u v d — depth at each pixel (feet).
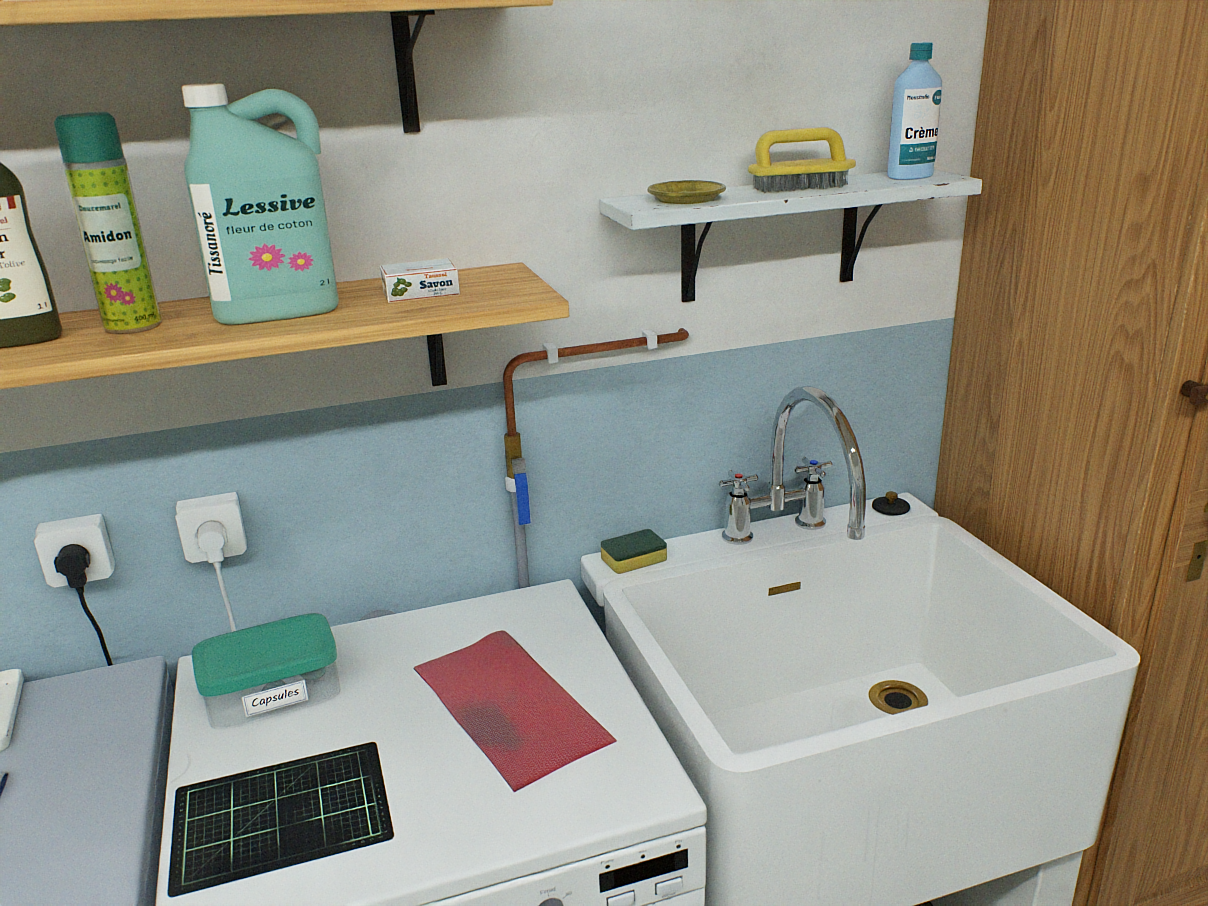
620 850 3.781
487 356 4.969
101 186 3.713
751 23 4.758
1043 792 4.614
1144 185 4.371
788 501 5.660
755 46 4.806
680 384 5.375
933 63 5.134
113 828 3.828
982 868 4.694
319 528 5.032
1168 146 4.224
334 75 4.274
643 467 5.498
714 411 5.506
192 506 4.688
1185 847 5.755
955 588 5.668
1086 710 4.478
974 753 4.346
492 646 4.800
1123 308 4.589
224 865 3.632
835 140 4.816
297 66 4.216
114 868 3.646
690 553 5.521
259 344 3.828
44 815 3.904
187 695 4.567
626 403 5.315
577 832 3.728
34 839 3.790
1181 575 4.823
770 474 5.576
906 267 5.548
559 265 4.909
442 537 5.270
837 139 4.815
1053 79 4.766
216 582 4.967
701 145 4.907
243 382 4.640
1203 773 5.528
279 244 3.910
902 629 5.979
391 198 4.539
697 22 4.675
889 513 5.838
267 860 3.647
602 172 4.802
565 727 4.262
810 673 5.874
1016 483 5.485
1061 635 4.900
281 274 3.954
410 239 4.635
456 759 4.115
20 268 3.735
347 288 4.476
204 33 4.064
